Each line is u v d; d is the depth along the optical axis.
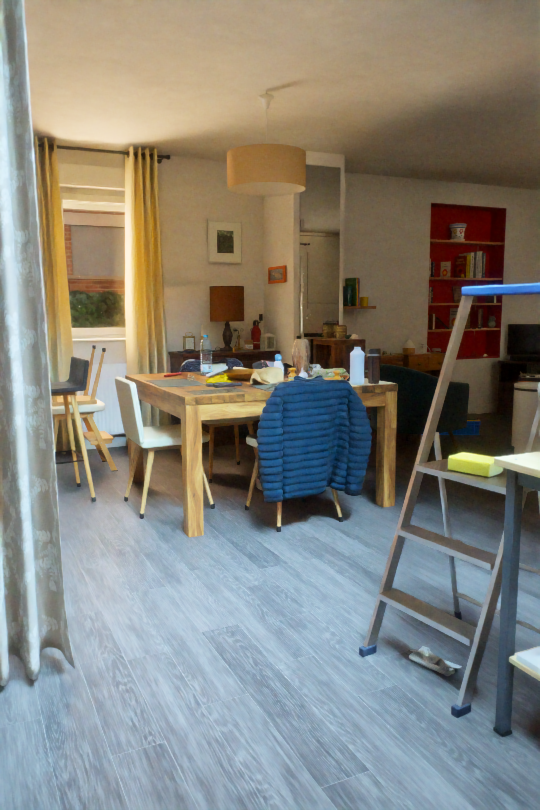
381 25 3.198
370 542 3.455
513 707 2.016
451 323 7.569
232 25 3.186
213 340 6.223
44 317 2.009
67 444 5.673
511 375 7.774
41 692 2.113
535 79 3.967
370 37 3.338
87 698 2.078
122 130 5.015
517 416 5.377
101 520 3.851
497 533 3.580
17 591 2.208
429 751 1.818
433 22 3.169
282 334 6.060
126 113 4.586
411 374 5.287
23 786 1.695
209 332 6.196
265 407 3.445
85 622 2.587
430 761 1.777
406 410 5.362
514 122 4.876
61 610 2.241
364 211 6.723
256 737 1.882
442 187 7.083
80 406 4.846
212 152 5.728
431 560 3.201
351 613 2.647
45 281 5.315
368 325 6.918
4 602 2.111
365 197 6.707
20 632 2.227
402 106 4.472
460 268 7.466
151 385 4.027
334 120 4.790
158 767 1.761
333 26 3.205
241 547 3.395
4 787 1.692
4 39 2.041
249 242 6.247
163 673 2.218
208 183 6.009
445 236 7.470
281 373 4.077
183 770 1.749
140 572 3.079
